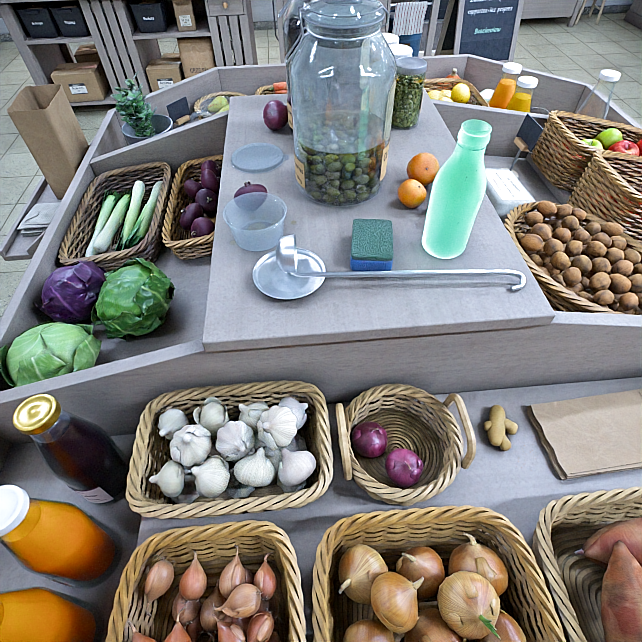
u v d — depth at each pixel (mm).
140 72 3015
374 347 642
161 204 1025
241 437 591
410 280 656
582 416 716
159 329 864
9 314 811
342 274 637
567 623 487
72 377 658
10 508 467
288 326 601
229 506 553
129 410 722
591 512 593
